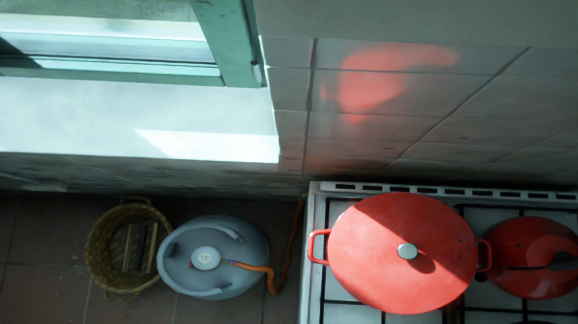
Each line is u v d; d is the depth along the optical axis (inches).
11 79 37.11
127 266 74.51
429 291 34.83
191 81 34.38
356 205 36.43
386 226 35.54
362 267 35.06
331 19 14.11
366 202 36.44
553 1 12.60
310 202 44.85
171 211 76.91
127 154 35.88
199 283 57.49
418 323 42.92
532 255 37.30
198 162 41.50
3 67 33.44
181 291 52.27
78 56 33.43
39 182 59.38
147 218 76.20
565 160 33.28
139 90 36.94
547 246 37.31
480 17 13.62
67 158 42.59
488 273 37.22
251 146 36.02
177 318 73.49
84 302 73.98
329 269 43.88
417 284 34.74
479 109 22.34
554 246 37.27
